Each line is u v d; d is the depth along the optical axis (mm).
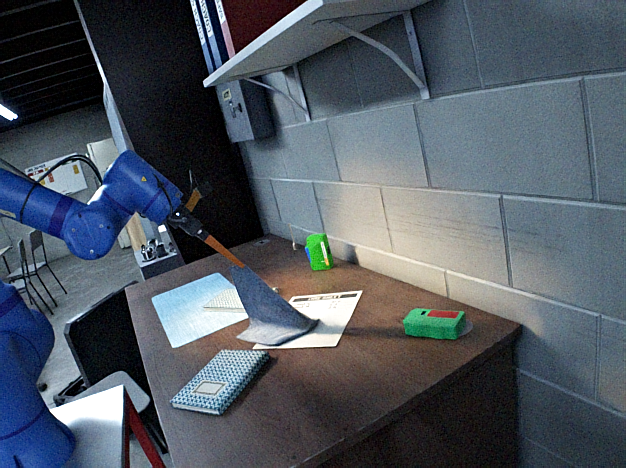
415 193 1053
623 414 691
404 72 937
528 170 740
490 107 767
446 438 822
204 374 962
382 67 996
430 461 811
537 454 933
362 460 729
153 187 952
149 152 2029
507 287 885
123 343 2095
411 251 1149
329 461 696
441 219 1000
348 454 712
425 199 1027
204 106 2119
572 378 783
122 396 1030
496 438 904
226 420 808
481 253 918
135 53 1933
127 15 1887
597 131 595
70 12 3144
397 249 1205
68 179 7080
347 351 950
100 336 1963
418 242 1108
